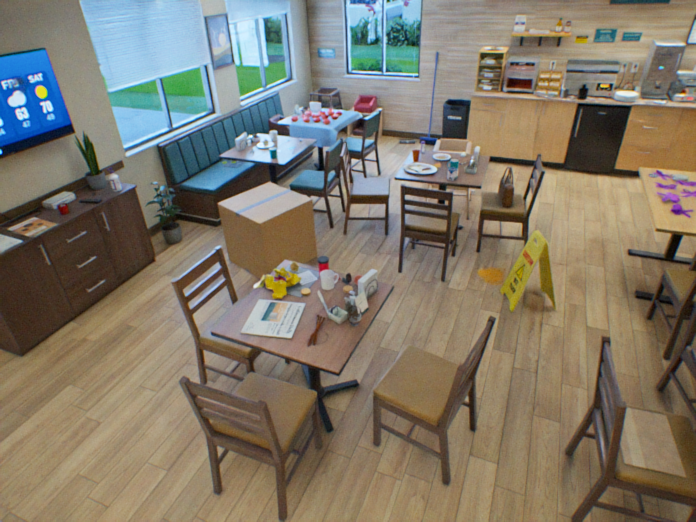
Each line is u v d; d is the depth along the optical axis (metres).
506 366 3.211
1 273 3.186
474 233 4.782
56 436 2.850
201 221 5.135
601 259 4.299
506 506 2.396
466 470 2.570
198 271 2.874
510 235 4.723
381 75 7.182
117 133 4.336
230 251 4.388
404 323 3.626
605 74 5.518
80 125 3.981
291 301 2.690
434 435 2.764
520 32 6.019
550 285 3.633
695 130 5.319
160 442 2.787
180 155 4.998
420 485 2.505
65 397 3.108
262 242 3.911
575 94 5.739
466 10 6.239
